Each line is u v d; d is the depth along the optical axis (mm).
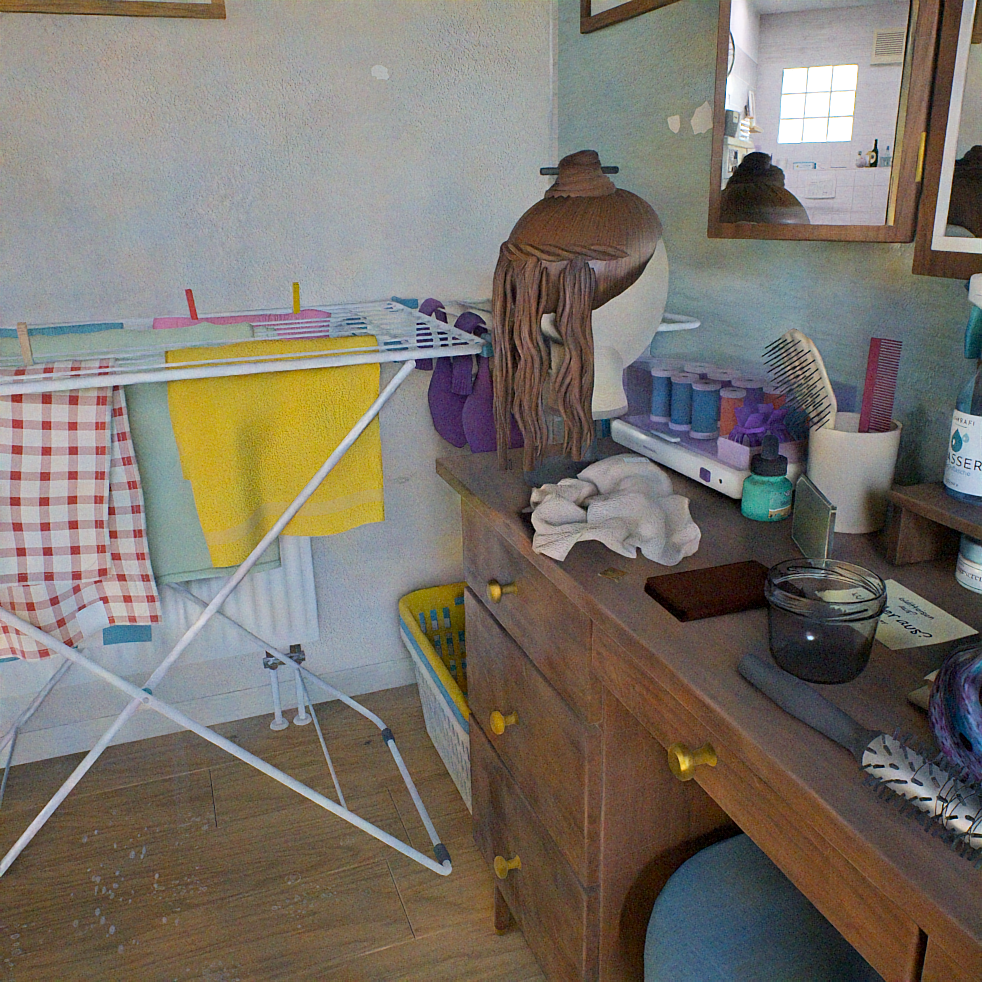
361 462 1319
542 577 936
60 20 1505
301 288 1767
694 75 1356
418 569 2038
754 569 790
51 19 1501
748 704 615
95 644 1615
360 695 2074
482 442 1456
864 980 751
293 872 1542
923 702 603
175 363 1142
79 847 1614
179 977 1341
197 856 1585
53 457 1157
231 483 1231
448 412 1636
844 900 540
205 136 1631
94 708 1876
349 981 1327
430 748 1872
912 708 606
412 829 1638
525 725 1050
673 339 1510
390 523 1981
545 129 1839
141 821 1677
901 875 464
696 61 1347
